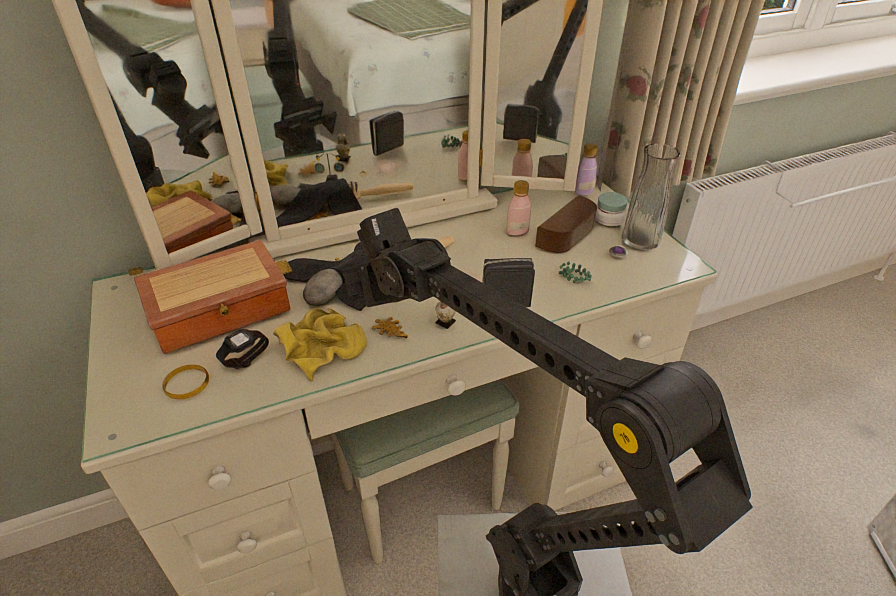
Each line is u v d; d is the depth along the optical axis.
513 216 1.256
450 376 1.066
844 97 1.769
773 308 2.273
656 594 1.455
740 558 1.525
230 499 1.036
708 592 1.460
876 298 2.321
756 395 1.942
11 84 0.953
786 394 1.946
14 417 1.307
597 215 1.318
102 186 1.097
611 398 0.495
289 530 1.165
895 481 1.699
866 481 1.699
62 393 1.319
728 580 1.482
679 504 0.464
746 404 1.913
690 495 0.486
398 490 1.671
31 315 1.187
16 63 0.939
